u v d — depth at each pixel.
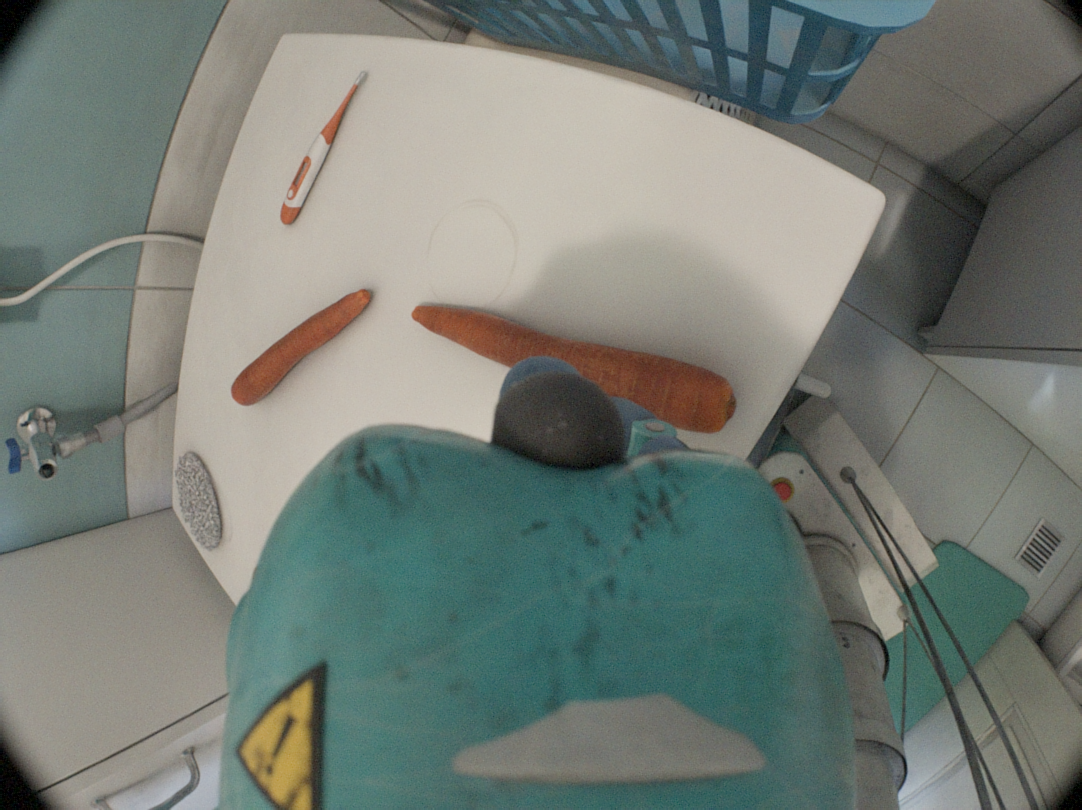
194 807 0.352
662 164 0.193
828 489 0.709
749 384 0.190
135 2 0.190
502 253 0.232
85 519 0.394
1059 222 0.336
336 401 0.297
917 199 0.745
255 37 0.313
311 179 0.283
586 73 0.201
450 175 0.240
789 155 0.169
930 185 0.725
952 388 0.763
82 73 0.191
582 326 0.218
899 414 0.824
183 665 0.357
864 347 0.845
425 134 0.244
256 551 0.379
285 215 0.292
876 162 0.773
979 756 0.257
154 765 0.258
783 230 0.175
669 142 0.190
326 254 0.288
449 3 0.357
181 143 0.321
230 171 0.344
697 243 0.192
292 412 0.321
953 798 0.506
